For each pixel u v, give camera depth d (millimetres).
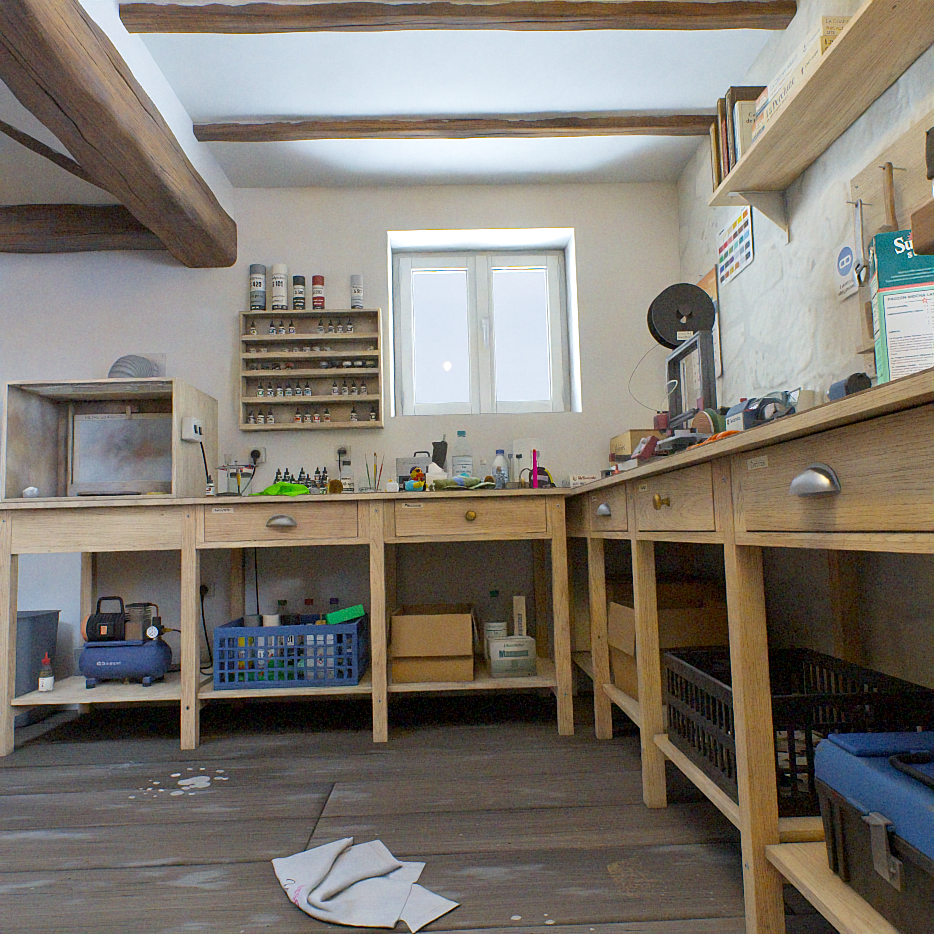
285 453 3030
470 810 1754
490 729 2453
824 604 2011
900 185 1607
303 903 1291
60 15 1678
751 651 1159
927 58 1536
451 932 1221
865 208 1741
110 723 2678
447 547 3015
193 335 3062
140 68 2165
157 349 3053
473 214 3141
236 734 2480
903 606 1667
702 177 2849
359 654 2483
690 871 1412
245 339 2991
